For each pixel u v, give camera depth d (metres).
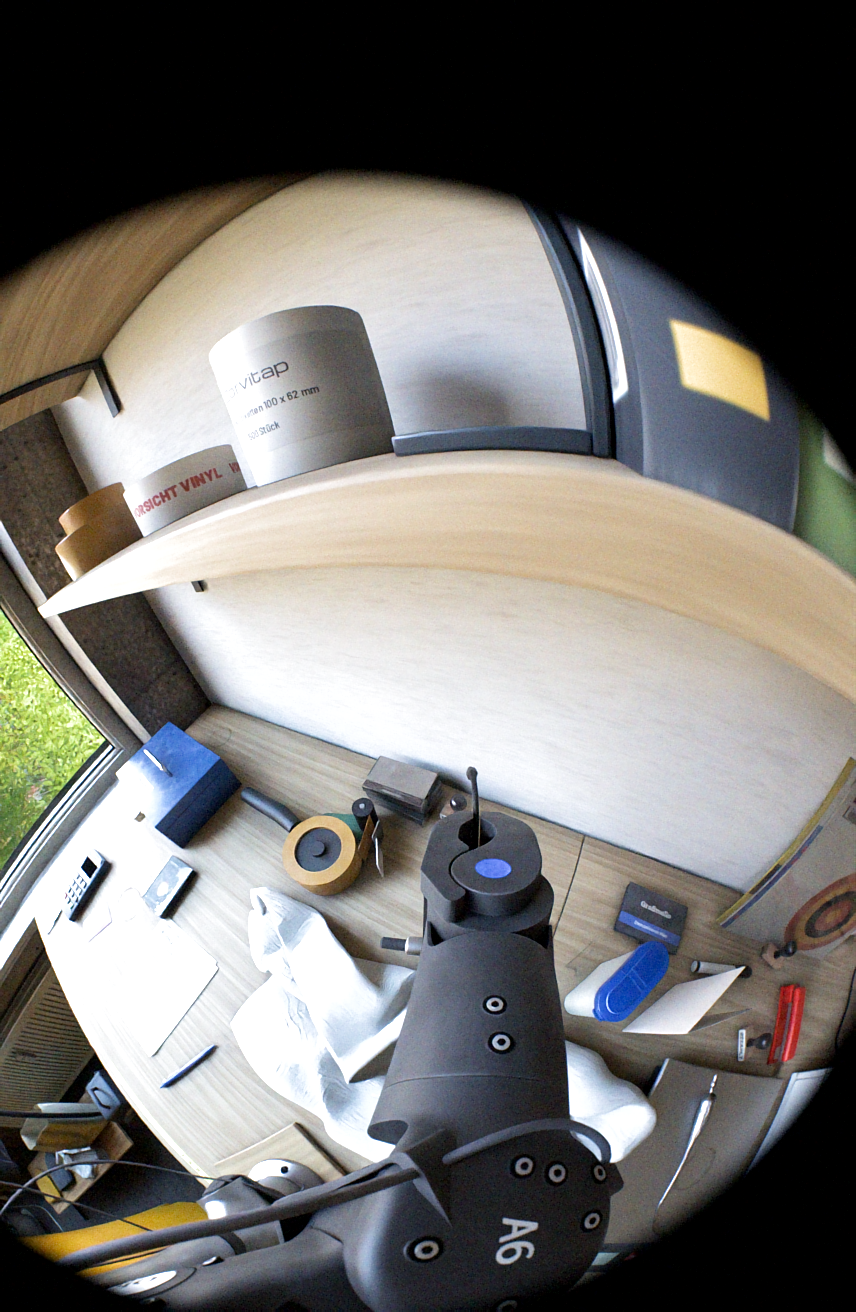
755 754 0.174
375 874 0.486
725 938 0.231
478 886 0.137
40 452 0.332
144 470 0.362
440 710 0.445
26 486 0.350
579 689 0.292
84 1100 0.689
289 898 0.464
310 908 0.451
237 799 0.652
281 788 0.642
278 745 0.722
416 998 0.107
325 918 0.460
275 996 0.363
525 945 0.108
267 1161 0.214
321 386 0.110
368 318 0.118
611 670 0.253
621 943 0.310
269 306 0.120
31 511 0.388
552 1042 0.068
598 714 0.295
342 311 0.078
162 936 0.488
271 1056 0.307
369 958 0.407
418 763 0.572
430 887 0.147
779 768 0.153
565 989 0.304
